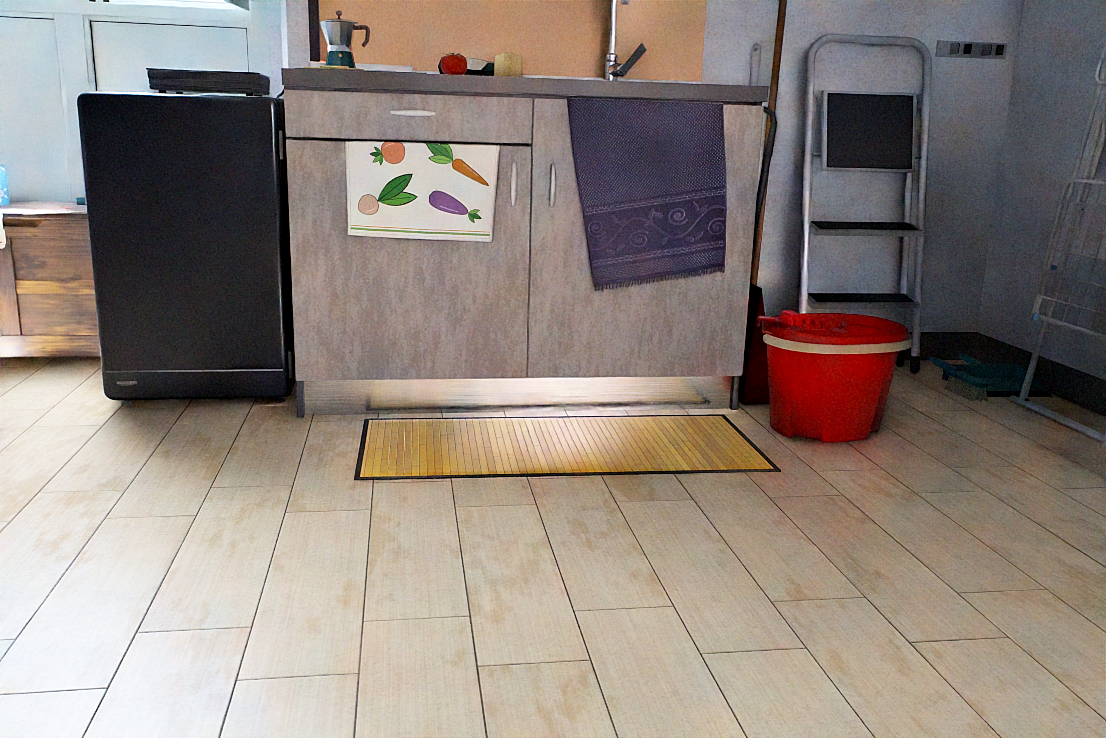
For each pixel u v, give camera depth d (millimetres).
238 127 2435
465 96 2407
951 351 3424
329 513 1960
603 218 2528
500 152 2454
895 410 2799
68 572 1682
